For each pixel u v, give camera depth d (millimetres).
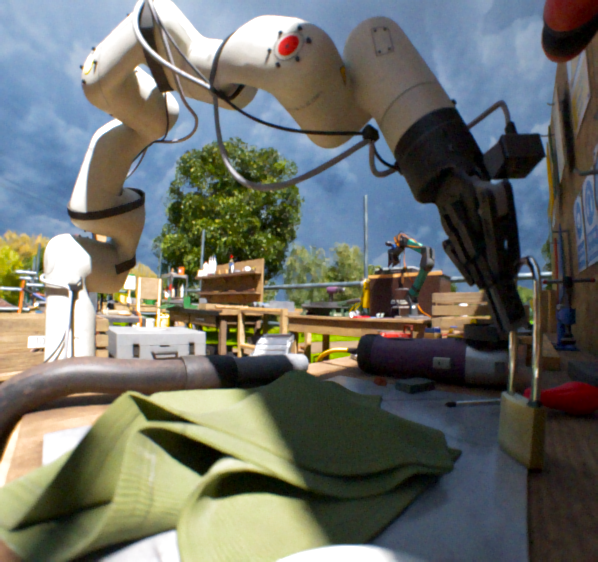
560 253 977
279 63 226
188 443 169
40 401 237
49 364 247
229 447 146
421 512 144
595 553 113
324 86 239
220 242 27794
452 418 291
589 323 679
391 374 547
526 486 155
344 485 167
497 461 190
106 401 295
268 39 233
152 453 130
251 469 139
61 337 419
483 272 225
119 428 160
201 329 4904
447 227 251
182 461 152
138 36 261
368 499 156
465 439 236
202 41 345
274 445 178
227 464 136
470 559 108
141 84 379
